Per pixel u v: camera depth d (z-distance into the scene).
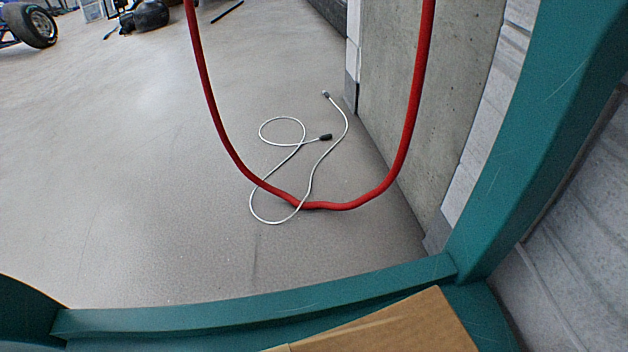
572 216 0.206
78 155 0.747
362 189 0.626
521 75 0.170
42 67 1.665
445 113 0.406
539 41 0.145
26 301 0.207
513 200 0.200
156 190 0.633
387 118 0.625
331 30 1.453
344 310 0.281
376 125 0.699
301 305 0.271
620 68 0.122
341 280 0.290
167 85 1.047
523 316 0.273
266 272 0.488
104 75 1.239
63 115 0.967
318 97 0.918
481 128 0.325
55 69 1.546
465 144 0.374
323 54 1.193
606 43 0.107
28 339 0.202
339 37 1.362
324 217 0.574
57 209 0.582
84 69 1.391
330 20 1.508
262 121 0.825
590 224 0.186
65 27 3.360
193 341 0.256
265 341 0.261
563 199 0.216
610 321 0.168
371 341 0.156
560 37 0.128
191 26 0.387
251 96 0.937
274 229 0.554
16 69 1.730
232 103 0.909
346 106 0.875
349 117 0.830
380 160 0.693
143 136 0.797
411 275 0.291
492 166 0.220
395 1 0.475
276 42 1.331
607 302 0.170
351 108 0.852
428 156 0.479
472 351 0.145
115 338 0.245
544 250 0.243
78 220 0.560
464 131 0.369
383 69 0.596
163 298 0.443
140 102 0.962
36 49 2.315
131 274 0.472
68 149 0.775
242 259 0.506
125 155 0.734
